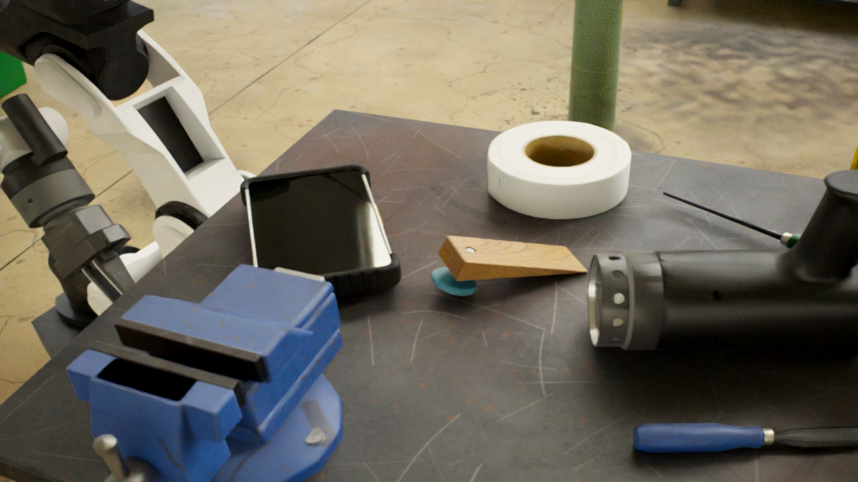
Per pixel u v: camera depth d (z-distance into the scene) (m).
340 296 0.871
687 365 0.765
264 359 0.608
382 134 1.151
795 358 0.764
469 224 0.967
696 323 0.723
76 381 0.604
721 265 0.737
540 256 0.878
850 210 0.668
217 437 0.574
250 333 0.625
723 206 0.974
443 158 1.091
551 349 0.792
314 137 1.153
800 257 0.720
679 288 0.723
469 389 0.755
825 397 0.722
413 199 1.014
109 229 1.000
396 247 0.936
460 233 0.953
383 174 1.065
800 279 0.719
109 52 1.287
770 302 0.714
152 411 0.575
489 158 0.988
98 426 0.598
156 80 1.426
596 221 0.960
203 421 0.569
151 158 1.359
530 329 0.817
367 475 0.680
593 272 0.809
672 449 0.670
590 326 0.805
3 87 3.219
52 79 1.306
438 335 0.816
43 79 1.320
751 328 0.723
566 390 0.748
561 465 0.679
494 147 1.007
